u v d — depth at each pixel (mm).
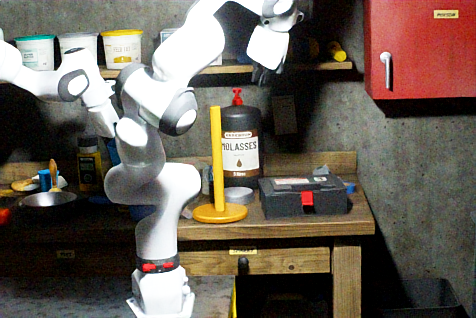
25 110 3167
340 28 3057
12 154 3207
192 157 3159
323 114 3129
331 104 3120
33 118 3172
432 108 3109
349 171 3149
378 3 2795
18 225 2673
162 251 2299
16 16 3089
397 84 2854
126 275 2680
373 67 2843
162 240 2293
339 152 3135
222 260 2657
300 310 2932
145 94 2010
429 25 2806
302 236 2587
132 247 2659
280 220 2617
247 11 3056
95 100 2598
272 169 3158
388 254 3240
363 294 3280
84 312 2316
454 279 3254
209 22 2039
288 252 2643
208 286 2476
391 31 2815
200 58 2006
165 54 1978
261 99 3126
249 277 3281
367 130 3137
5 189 3130
